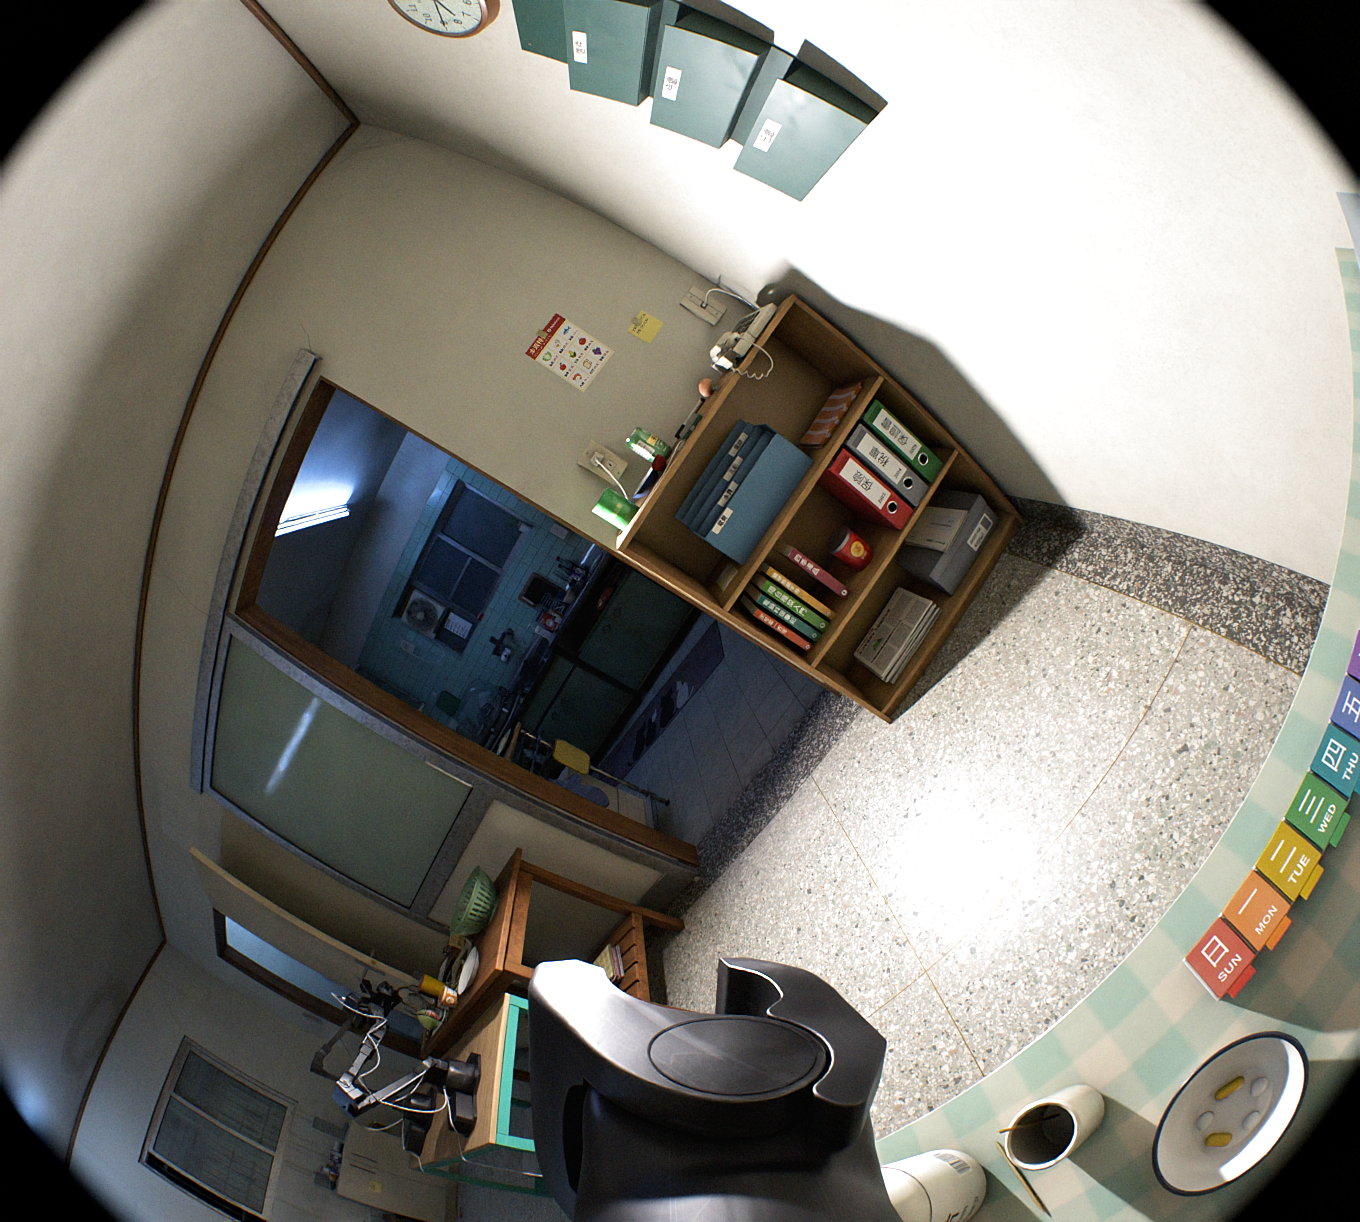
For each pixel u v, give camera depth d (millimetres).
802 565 1304
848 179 565
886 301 851
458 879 1773
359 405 2423
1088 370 583
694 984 1488
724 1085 71
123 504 978
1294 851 80
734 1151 58
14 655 559
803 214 729
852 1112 59
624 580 3442
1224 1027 71
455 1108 807
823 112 405
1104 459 749
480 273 1174
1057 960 622
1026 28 133
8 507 424
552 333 1263
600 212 1134
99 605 1002
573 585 3792
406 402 1267
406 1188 1395
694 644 3390
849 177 559
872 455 1194
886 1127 643
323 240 1035
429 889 1766
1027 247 457
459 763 1610
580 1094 90
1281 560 424
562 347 1280
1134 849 608
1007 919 777
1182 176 159
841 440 1163
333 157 919
